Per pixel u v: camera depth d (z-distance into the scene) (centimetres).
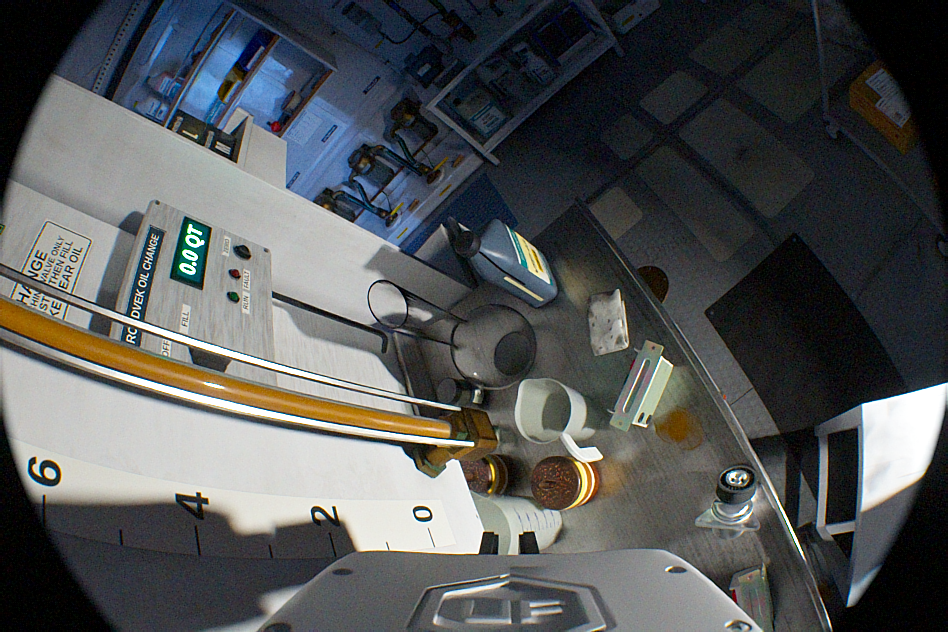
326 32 177.5
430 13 187.1
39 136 33.2
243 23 154.7
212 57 160.8
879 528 34.9
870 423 42.3
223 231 55.2
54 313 33.8
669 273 151.0
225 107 163.9
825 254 111.0
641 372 56.5
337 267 78.3
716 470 51.3
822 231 113.1
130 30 84.4
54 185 40.0
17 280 9.1
